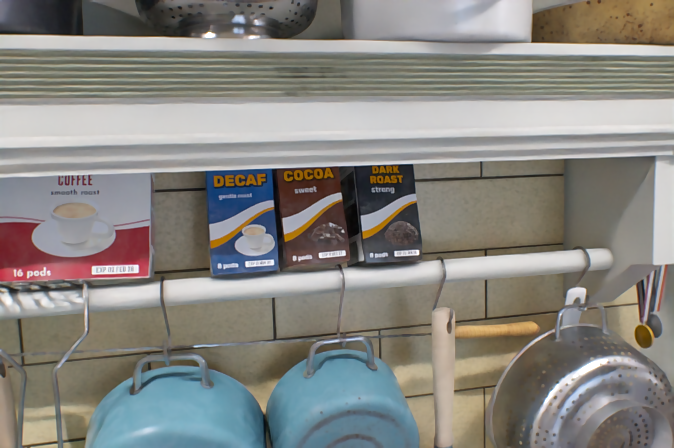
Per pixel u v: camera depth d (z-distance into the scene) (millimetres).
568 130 623
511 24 567
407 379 818
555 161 840
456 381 836
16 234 598
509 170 825
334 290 676
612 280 760
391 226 686
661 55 619
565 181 843
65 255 604
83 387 720
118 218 623
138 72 512
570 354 718
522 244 840
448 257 815
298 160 573
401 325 809
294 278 662
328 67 546
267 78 540
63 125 515
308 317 777
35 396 708
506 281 839
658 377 716
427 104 590
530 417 703
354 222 698
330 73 550
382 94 574
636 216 710
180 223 729
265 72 537
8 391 606
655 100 650
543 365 726
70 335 711
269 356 770
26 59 486
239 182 658
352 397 649
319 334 784
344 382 670
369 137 574
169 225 726
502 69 588
